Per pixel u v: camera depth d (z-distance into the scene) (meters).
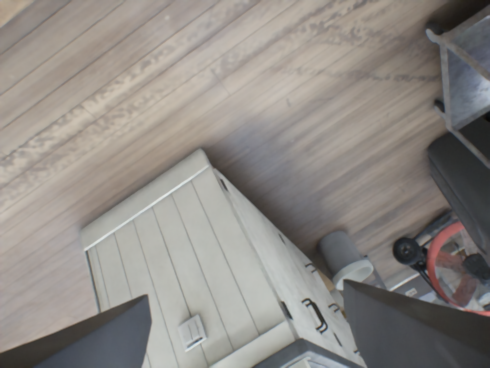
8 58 1.225
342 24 1.610
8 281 1.936
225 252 1.538
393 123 2.222
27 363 0.082
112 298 1.656
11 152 1.453
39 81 1.309
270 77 1.660
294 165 2.150
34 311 2.186
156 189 1.787
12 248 1.792
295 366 1.287
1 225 1.675
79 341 0.095
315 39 1.611
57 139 1.486
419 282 3.987
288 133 1.949
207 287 1.508
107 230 1.802
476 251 3.294
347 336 2.246
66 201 1.717
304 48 1.621
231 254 1.524
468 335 0.078
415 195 2.971
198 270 1.552
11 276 1.919
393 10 1.659
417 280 4.002
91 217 1.843
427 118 2.314
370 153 2.348
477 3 1.815
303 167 2.194
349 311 0.132
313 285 2.250
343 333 2.183
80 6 1.198
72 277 2.103
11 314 2.127
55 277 2.050
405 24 1.739
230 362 1.348
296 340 1.289
